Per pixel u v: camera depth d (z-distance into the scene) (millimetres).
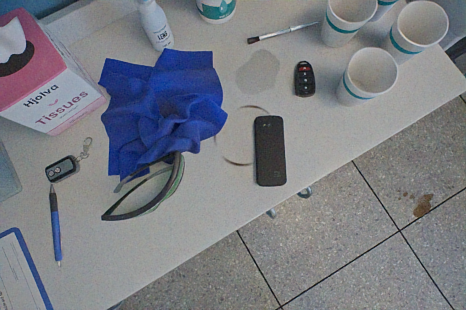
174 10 539
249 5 540
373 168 1397
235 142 499
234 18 536
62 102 440
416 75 516
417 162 1400
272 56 523
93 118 507
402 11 450
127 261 469
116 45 529
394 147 1412
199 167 492
